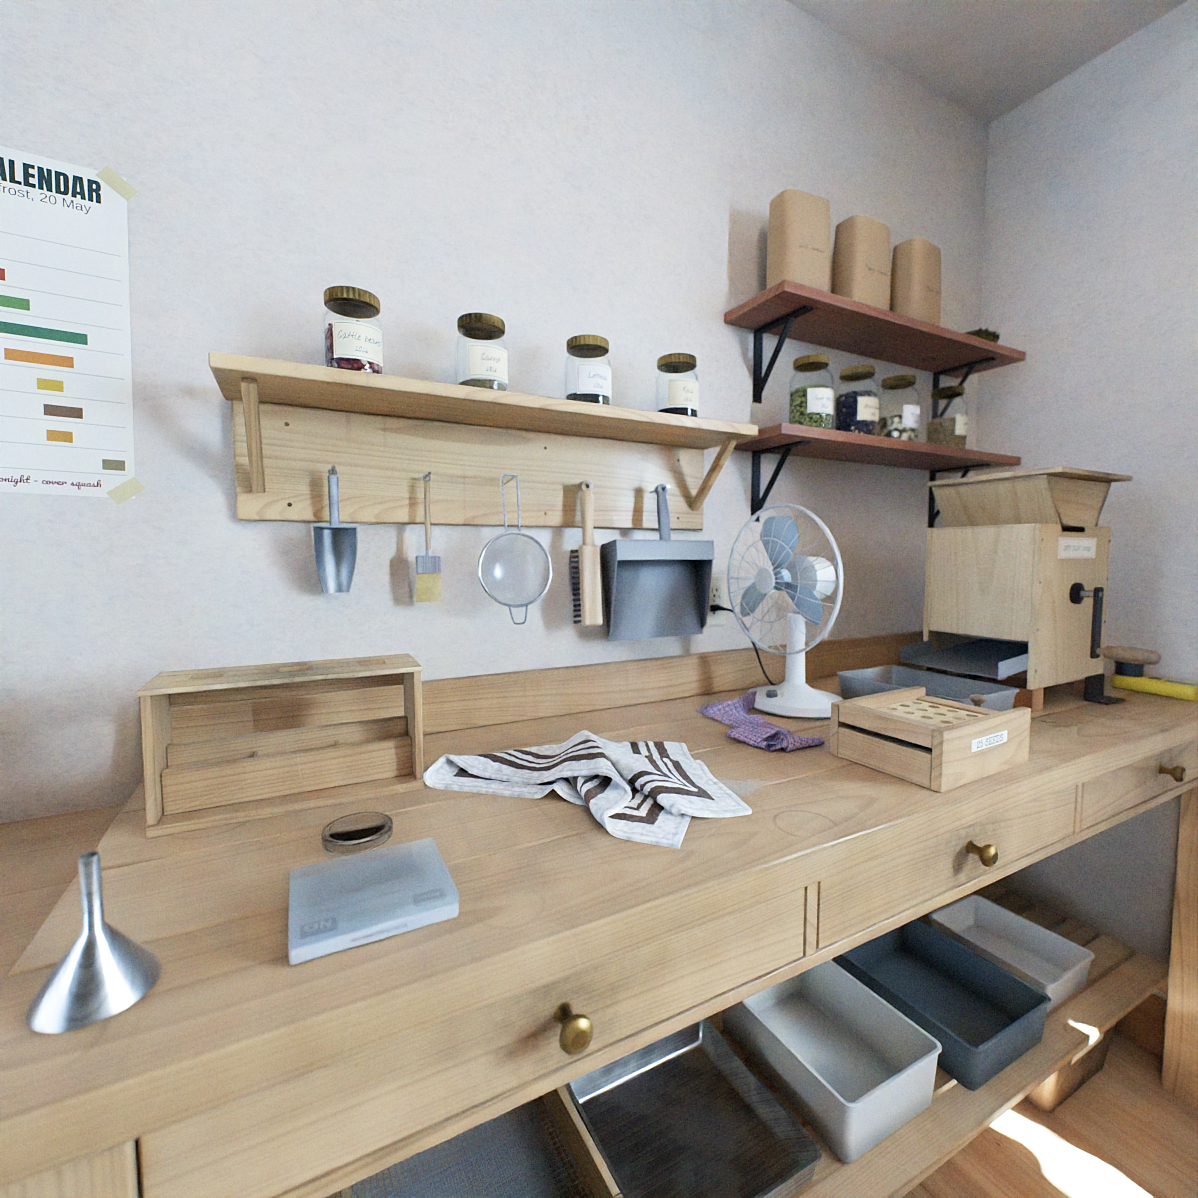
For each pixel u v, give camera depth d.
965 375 1.528
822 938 0.646
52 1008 0.368
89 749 0.792
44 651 0.764
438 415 0.933
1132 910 1.421
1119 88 1.392
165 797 0.641
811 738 0.905
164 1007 0.385
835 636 1.478
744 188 1.259
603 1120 0.953
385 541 0.956
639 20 1.117
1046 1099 1.225
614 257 1.122
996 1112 0.971
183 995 0.395
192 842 0.606
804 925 0.635
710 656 1.237
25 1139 0.312
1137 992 1.234
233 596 0.860
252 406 0.752
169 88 0.791
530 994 0.479
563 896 0.509
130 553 0.800
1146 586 1.378
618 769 0.739
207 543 0.841
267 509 0.858
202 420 0.830
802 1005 1.196
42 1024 0.364
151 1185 0.363
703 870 0.551
